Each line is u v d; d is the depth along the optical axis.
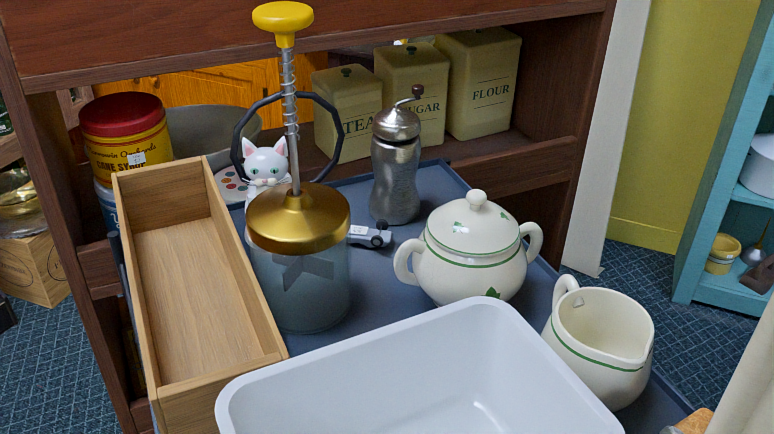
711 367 1.941
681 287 2.141
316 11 0.689
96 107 0.728
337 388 0.420
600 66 0.906
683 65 2.043
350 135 0.979
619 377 0.418
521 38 1.012
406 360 0.438
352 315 0.555
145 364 0.409
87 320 0.775
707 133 2.125
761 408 0.158
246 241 0.637
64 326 2.044
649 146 2.230
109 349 0.818
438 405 0.469
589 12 0.846
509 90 1.055
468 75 1.000
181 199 0.638
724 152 1.851
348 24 0.713
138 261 0.602
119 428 1.730
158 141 0.739
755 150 1.890
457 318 0.444
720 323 2.100
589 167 2.163
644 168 2.280
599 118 2.096
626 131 2.235
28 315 2.081
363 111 0.969
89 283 0.749
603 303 0.479
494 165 0.923
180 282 0.578
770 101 1.974
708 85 2.044
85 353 1.951
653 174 2.278
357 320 0.550
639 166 2.283
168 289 0.570
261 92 2.170
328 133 0.986
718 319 2.115
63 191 0.739
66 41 0.601
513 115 1.117
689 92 2.080
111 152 0.714
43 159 0.650
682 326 2.086
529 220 1.145
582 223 2.235
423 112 1.009
